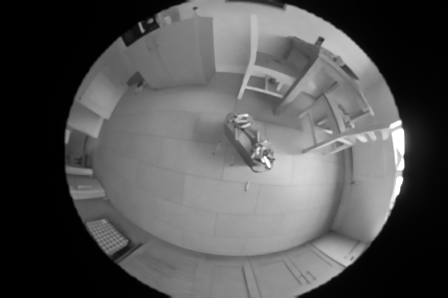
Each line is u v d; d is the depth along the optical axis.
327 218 0.668
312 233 0.624
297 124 0.862
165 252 0.327
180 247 0.511
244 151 0.571
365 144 0.447
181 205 0.651
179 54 0.396
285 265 0.282
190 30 0.169
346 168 0.799
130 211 0.544
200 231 0.610
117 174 0.614
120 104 0.803
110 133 0.694
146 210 0.591
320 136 0.865
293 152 0.798
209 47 0.481
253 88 0.688
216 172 0.727
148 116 0.782
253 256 0.531
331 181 0.770
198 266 0.290
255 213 0.678
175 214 0.626
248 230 0.640
